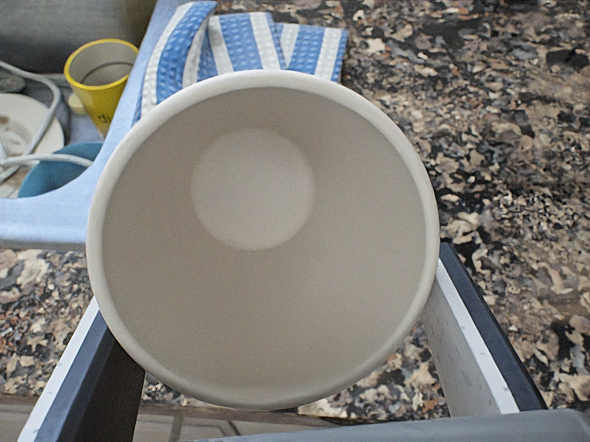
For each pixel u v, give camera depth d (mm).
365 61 412
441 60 409
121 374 114
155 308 128
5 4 598
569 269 301
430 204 113
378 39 427
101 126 574
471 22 434
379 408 261
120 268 117
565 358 272
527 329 282
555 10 438
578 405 259
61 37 628
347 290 147
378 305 131
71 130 618
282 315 154
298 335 142
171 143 128
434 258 116
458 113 375
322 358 130
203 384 119
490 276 301
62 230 327
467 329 102
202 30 385
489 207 328
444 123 370
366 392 266
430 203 113
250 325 149
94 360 104
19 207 340
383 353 120
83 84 576
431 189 113
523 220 321
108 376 107
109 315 110
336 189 172
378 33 431
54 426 90
